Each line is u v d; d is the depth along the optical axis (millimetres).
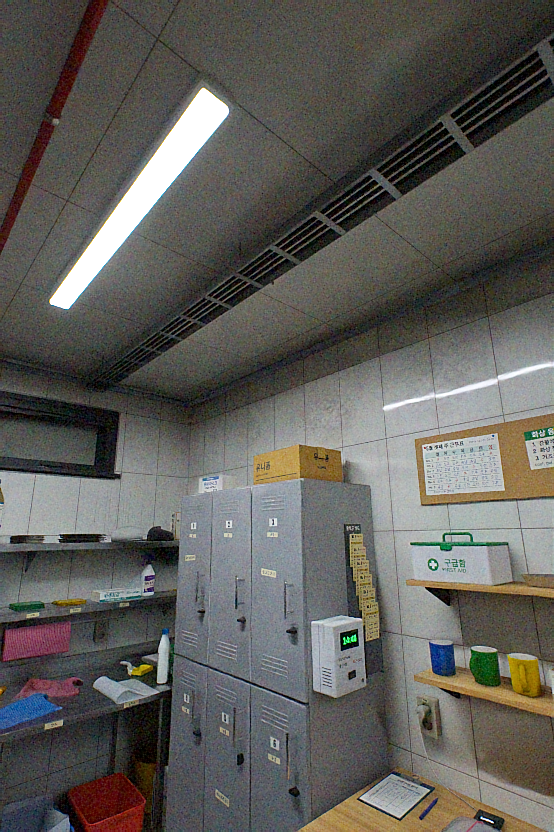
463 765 1448
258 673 1618
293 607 1543
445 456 1666
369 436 1970
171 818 1864
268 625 1622
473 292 1710
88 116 1059
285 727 1475
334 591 1628
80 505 2577
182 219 1406
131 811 1915
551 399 1437
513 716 1364
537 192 1311
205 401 3117
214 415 2994
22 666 2211
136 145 1139
